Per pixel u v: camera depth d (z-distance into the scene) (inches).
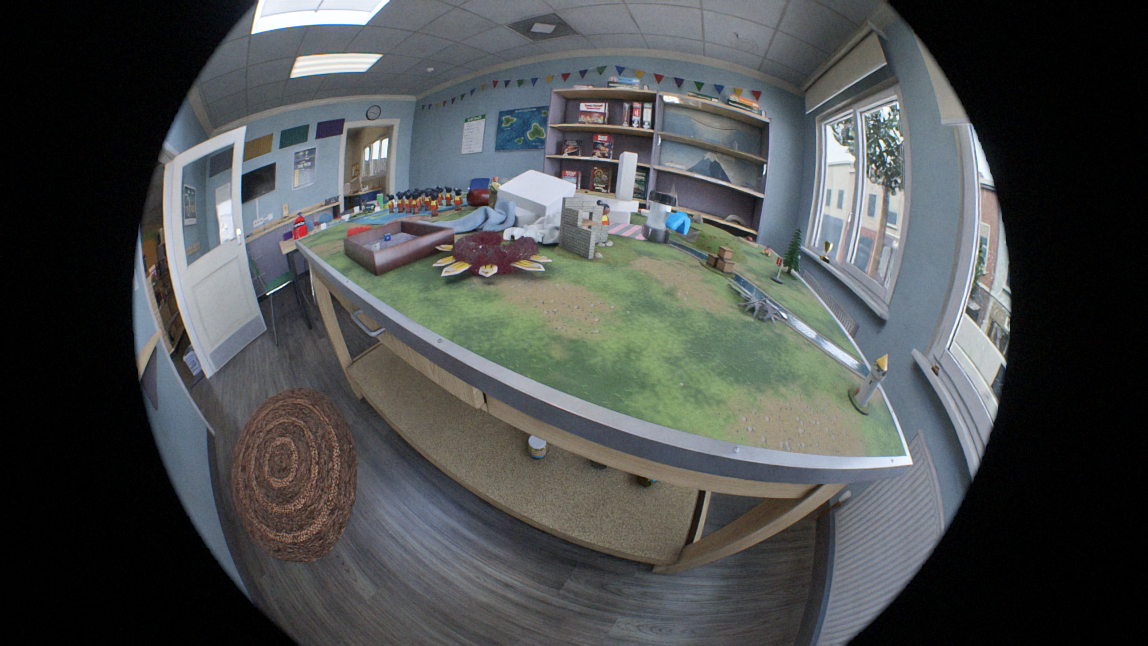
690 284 17.65
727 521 26.58
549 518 23.51
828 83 23.40
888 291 21.74
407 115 128.58
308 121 59.58
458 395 13.83
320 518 14.68
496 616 12.58
